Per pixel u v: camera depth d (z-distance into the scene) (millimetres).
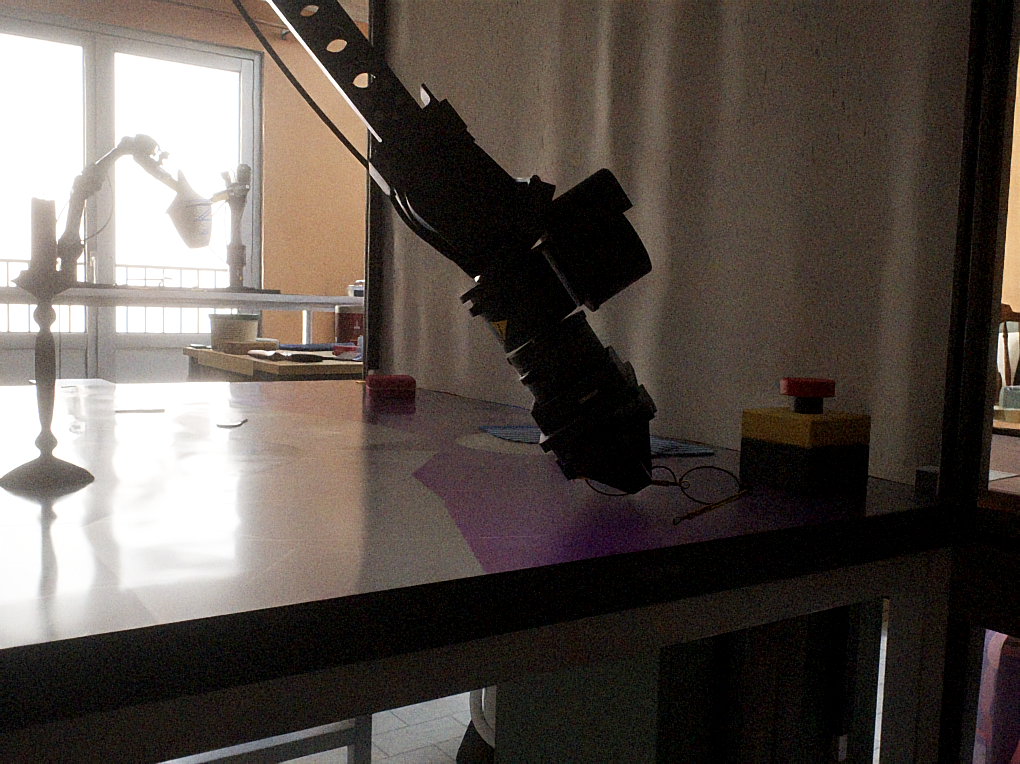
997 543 849
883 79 752
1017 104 4162
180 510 573
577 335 614
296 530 533
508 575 466
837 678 1351
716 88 902
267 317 4966
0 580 426
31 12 4249
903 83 736
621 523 575
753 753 1069
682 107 936
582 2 1072
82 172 3675
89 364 4516
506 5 1197
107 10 4396
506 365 1221
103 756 378
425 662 456
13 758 360
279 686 416
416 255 1418
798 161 820
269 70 4859
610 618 518
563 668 503
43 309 635
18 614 382
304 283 5068
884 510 636
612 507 619
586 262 606
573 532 548
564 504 624
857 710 1413
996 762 1615
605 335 1042
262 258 4932
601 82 1044
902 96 737
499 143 1218
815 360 811
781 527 577
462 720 2053
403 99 600
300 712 423
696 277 929
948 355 682
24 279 620
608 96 1030
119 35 4467
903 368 739
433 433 937
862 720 1423
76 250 3794
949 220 705
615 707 1230
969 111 665
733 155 884
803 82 814
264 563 466
